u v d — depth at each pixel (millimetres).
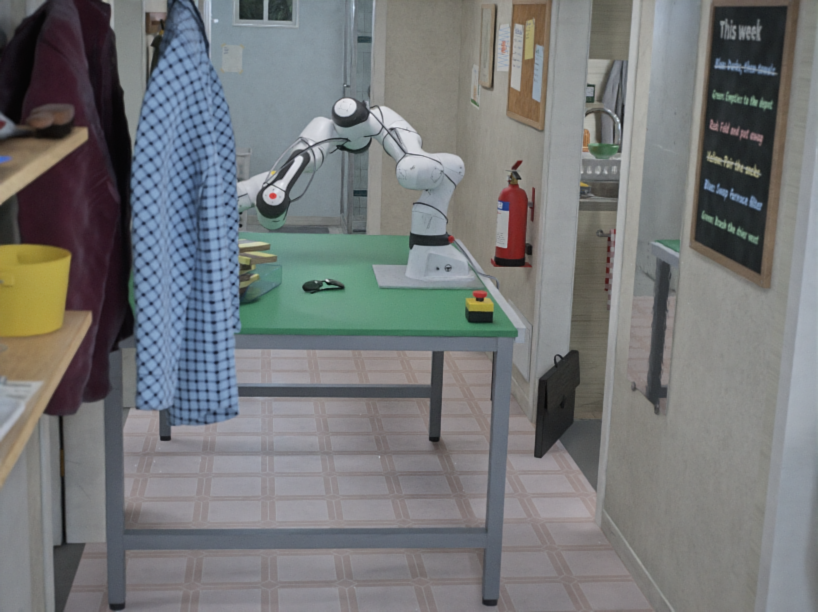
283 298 3606
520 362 5348
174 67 1993
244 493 4276
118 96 2383
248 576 3649
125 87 4858
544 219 4945
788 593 2776
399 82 7101
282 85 9502
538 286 5018
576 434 5017
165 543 3381
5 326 1785
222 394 2152
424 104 7146
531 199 5211
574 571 3762
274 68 9466
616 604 3558
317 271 4002
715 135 3084
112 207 2041
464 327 3345
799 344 2643
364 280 3892
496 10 6022
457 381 5691
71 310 2008
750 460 2875
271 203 3785
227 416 2199
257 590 3562
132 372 5118
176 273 2103
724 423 3037
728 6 3003
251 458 4613
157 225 2006
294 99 9537
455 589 3614
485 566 3489
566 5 4758
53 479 3733
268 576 3653
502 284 5814
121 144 2406
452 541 3460
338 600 3520
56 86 1958
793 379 2659
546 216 4939
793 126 2659
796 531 2743
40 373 1624
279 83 9496
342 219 9506
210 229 2070
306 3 9385
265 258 3539
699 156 3178
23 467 2474
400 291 3755
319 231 9439
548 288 5006
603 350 5259
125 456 4586
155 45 5064
